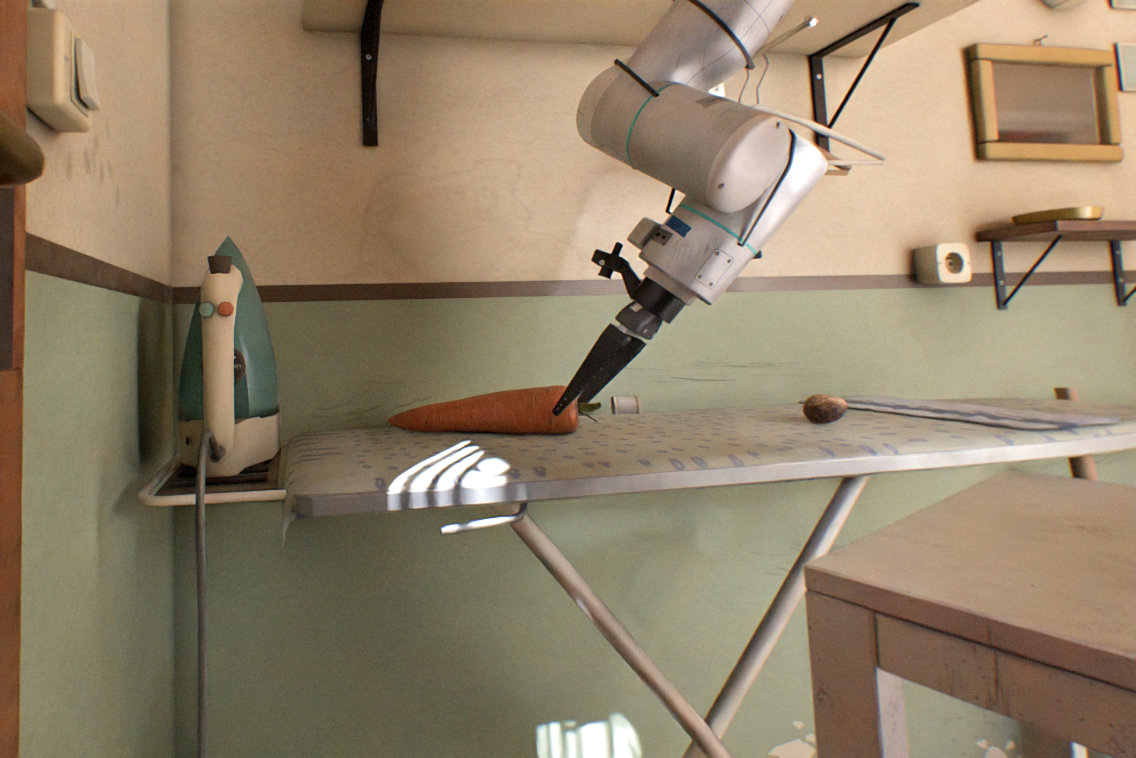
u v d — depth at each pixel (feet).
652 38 2.203
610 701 3.141
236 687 2.858
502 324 3.194
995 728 3.491
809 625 1.239
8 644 1.127
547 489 1.904
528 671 3.084
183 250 2.965
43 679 1.390
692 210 2.218
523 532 2.296
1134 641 0.920
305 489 1.840
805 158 2.074
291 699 2.893
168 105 2.946
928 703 3.434
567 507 3.179
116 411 1.992
